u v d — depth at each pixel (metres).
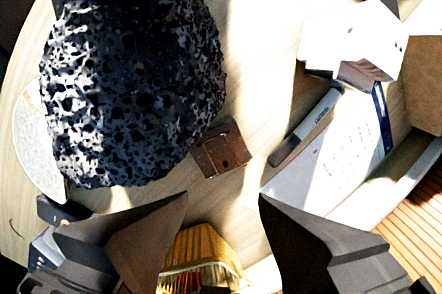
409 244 0.179
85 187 0.056
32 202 0.172
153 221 0.069
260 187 0.231
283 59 0.157
